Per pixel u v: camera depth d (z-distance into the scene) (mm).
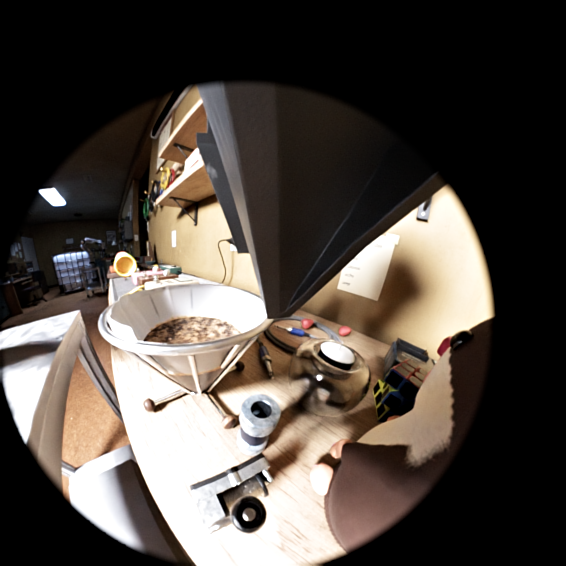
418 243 190
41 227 2613
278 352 232
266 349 215
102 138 803
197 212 664
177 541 230
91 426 598
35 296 2067
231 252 582
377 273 270
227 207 79
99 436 568
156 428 107
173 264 1042
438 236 157
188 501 64
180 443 100
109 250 4967
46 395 91
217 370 101
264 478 61
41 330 172
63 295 2754
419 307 222
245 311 145
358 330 337
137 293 119
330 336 282
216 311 164
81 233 3845
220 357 84
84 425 585
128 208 2333
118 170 1589
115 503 239
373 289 286
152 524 224
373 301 294
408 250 209
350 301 335
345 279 327
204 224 655
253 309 136
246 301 147
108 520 188
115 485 287
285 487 77
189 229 763
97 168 1337
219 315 163
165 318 144
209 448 100
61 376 135
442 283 176
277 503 67
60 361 141
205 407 135
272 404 88
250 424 75
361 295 310
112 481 294
